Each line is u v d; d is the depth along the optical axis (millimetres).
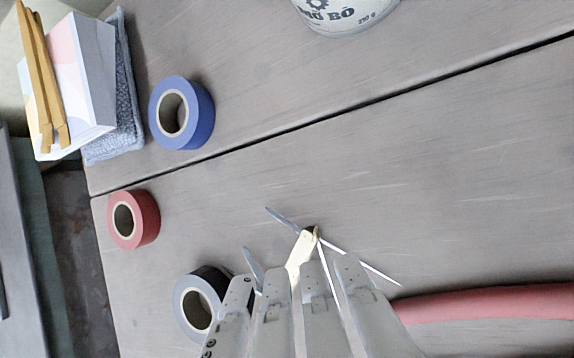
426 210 138
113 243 284
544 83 113
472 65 128
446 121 131
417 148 138
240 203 197
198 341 202
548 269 117
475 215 128
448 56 129
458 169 130
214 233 212
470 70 135
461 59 126
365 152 151
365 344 78
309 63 163
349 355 72
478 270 129
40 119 209
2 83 381
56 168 689
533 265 119
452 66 129
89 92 191
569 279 114
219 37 195
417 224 140
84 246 566
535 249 118
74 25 194
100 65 202
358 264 119
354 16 130
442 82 131
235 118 194
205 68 204
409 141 139
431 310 129
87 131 196
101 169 286
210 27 199
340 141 157
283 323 90
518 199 120
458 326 135
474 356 132
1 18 274
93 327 548
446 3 128
